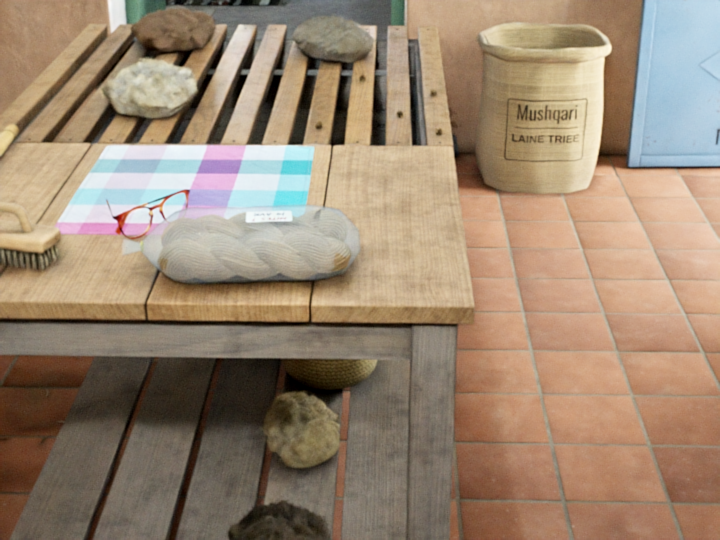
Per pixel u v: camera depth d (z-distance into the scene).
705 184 4.207
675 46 4.159
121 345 1.590
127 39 2.785
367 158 2.022
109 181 1.922
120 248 1.684
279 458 2.344
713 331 3.209
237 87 2.854
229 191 1.881
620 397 2.901
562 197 4.099
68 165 1.992
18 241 1.599
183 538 2.118
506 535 2.415
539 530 2.430
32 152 2.051
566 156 4.058
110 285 1.575
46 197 1.861
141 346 1.590
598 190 4.155
